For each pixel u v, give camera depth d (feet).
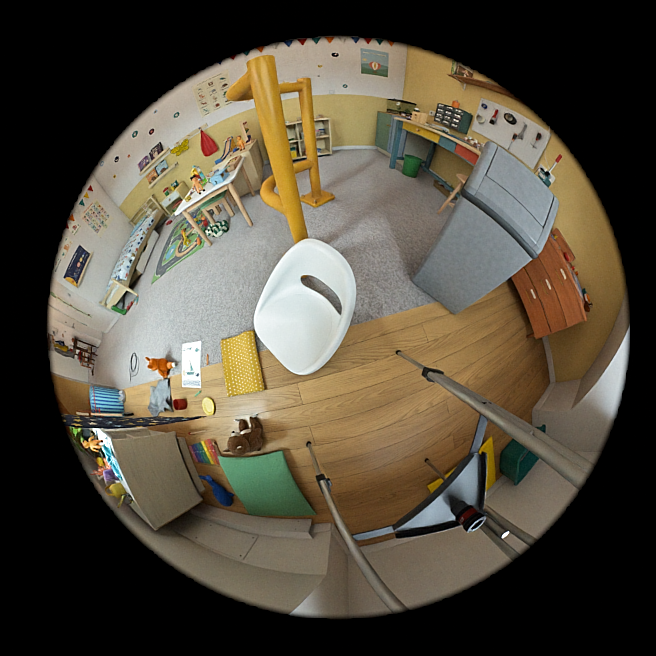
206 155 3.122
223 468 1.842
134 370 2.504
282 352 2.585
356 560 0.204
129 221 2.709
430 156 3.814
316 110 2.962
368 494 1.917
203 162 3.434
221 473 1.965
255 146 3.502
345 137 4.746
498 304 2.833
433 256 2.116
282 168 1.270
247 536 1.054
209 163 3.686
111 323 2.926
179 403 2.165
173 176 2.986
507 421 0.370
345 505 1.849
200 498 1.417
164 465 1.183
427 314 2.794
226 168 1.995
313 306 2.825
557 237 1.030
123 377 2.414
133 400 2.227
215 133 2.326
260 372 2.523
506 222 0.904
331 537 1.316
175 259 3.544
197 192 2.103
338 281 2.029
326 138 4.445
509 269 1.264
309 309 2.802
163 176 2.528
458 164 3.093
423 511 0.424
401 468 2.052
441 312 2.800
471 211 1.159
